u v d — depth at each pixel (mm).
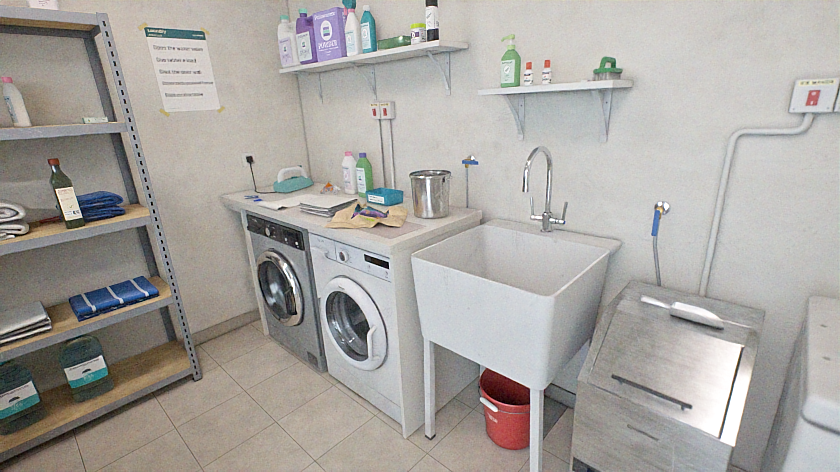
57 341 1708
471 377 2060
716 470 986
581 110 1494
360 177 2181
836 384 747
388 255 1527
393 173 2274
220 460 1673
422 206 1730
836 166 1080
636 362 1137
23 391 1740
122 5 1963
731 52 1165
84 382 1893
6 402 1701
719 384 1019
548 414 1830
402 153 2200
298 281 2092
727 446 955
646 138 1372
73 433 1855
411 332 1629
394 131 2198
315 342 2123
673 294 1333
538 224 1741
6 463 1709
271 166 2674
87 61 1906
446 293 1374
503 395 1824
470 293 1294
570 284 1180
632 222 1474
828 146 1080
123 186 2098
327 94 2520
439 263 1593
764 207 1205
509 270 1737
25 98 1778
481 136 1823
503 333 1251
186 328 2085
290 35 2287
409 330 1617
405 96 2076
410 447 1690
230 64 2373
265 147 2620
